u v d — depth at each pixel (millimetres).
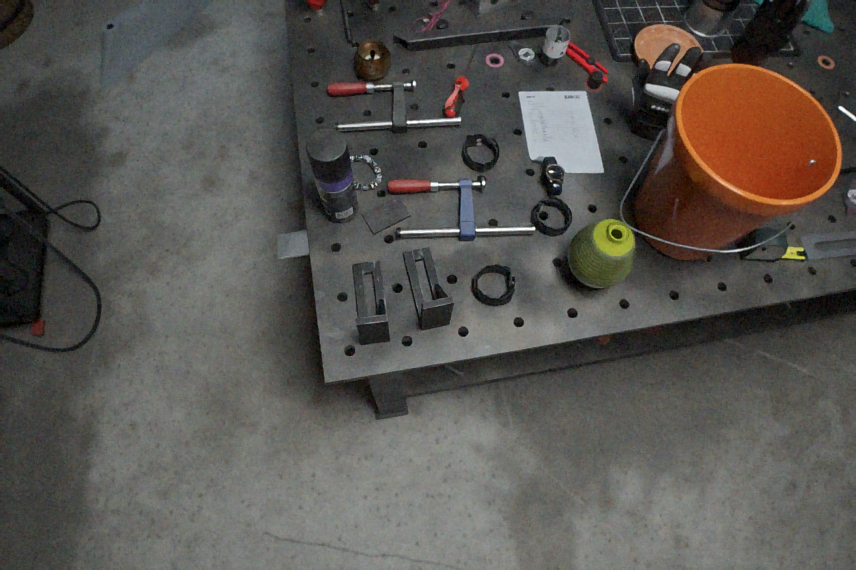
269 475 1653
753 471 1656
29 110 2177
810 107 794
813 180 784
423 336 934
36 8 2406
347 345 928
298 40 1185
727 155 958
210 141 2110
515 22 1168
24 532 1578
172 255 1926
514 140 1085
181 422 1709
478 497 1632
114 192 2025
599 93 1133
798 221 1023
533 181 1050
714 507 1617
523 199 1034
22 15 2312
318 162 832
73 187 2034
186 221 1978
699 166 742
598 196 1038
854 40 1210
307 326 1831
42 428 1696
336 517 1609
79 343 1781
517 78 1146
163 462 1663
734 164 958
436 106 1116
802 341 1815
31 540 1570
